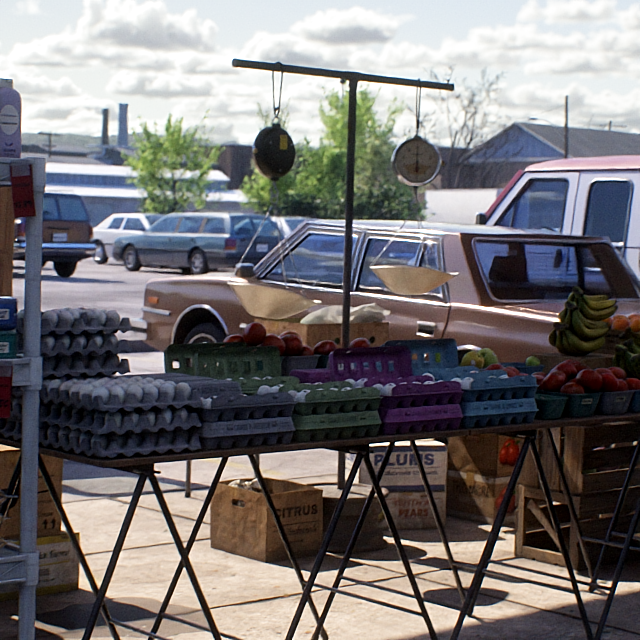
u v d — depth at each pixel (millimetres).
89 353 4147
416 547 6665
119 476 8308
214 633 4098
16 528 5537
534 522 6600
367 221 10368
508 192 12944
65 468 8525
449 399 4584
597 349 5846
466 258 9425
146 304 11728
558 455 6367
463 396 4629
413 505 7049
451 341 5067
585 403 4982
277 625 5294
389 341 4879
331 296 10168
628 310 9310
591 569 5935
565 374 5266
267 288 6234
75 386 3896
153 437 3925
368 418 4355
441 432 4521
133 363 15048
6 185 3750
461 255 9453
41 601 5531
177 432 3989
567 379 5275
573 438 6310
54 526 5634
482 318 9206
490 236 9616
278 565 6232
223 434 4027
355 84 6575
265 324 7732
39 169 3613
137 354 16098
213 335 11102
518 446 7300
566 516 6730
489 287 9332
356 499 6497
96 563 6173
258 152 6270
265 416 4143
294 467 8796
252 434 4090
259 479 4868
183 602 5576
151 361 15324
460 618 4663
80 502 7507
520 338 8985
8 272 9080
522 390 4761
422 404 4499
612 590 5118
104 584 3837
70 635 5081
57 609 5423
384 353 4748
